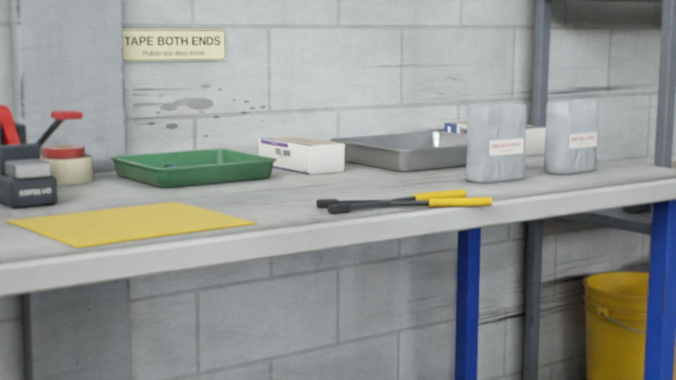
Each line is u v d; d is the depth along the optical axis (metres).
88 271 1.438
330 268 2.696
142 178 2.071
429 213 1.787
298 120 2.580
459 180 2.148
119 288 2.304
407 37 2.745
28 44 2.119
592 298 3.000
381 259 2.791
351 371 2.780
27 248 1.479
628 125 3.305
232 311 2.540
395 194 1.966
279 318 2.623
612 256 3.342
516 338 3.133
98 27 2.199
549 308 3.201
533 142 2.563
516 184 2.098
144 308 2.401
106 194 1.948
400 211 1.787
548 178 2.182
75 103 2.191
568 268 3.228
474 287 2.791
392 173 2.244
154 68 2.339
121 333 2.320
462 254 2.781
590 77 3.174
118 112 2.249
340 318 2.736
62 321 2.237
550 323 3.212
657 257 2.285
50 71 2.152
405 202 1.821
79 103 2.196
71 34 2.167
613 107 3.253
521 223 3.083
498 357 3.099
